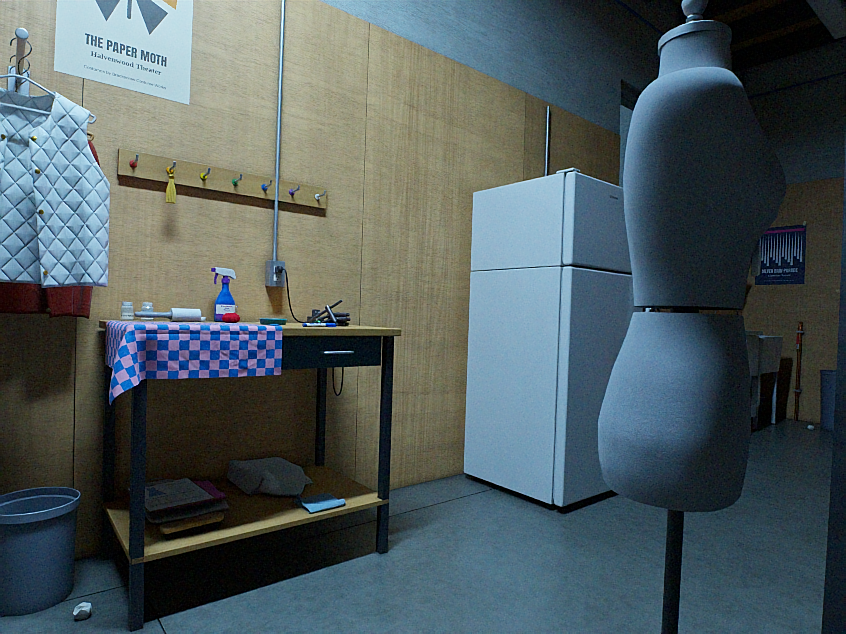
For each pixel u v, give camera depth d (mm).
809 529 2446
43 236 1547
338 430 2620
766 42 5254
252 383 2333
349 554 2065
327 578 1871
